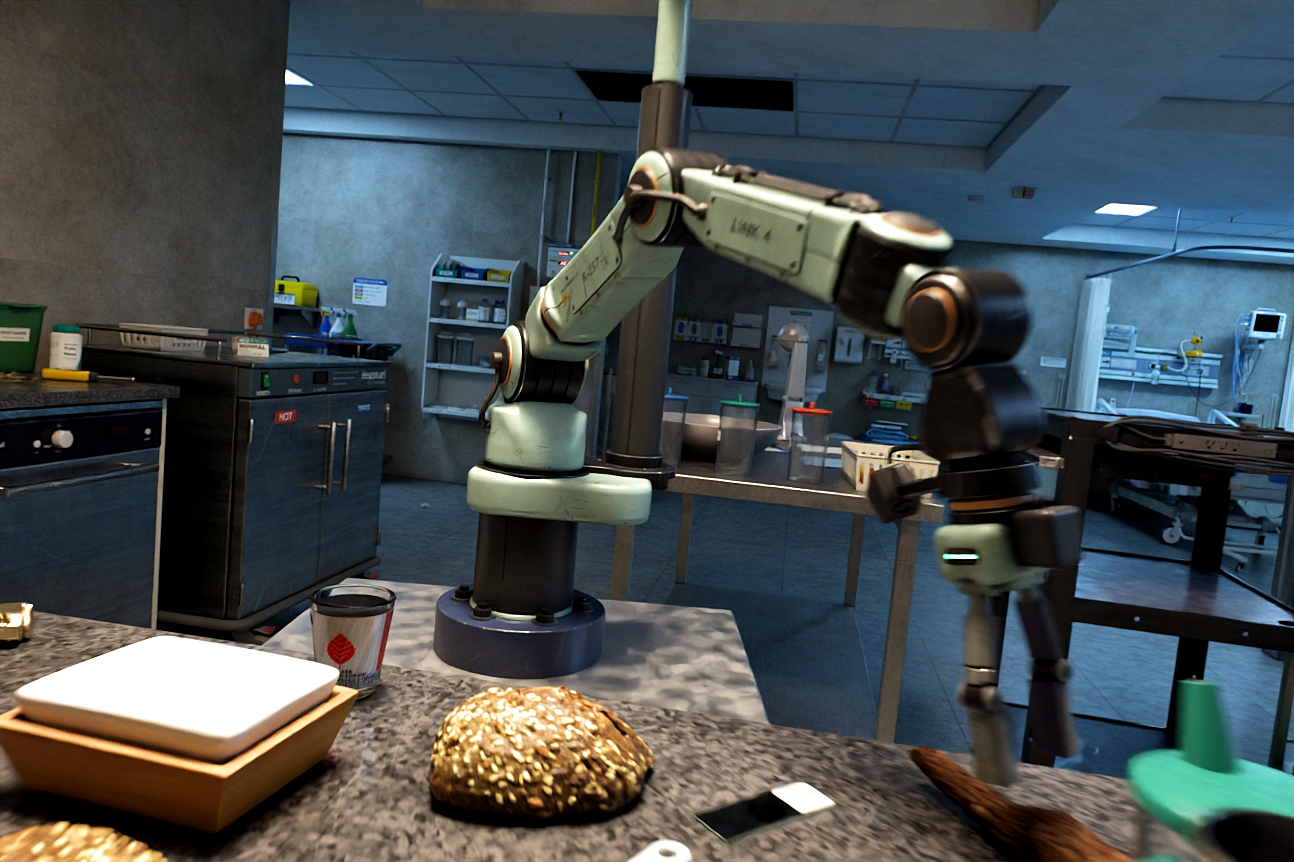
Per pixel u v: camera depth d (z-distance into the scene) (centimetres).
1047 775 51.8
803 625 294.5
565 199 613.6
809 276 50.1
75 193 272.4
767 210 52.8
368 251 638.1
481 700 46.8
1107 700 322.4
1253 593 213.2
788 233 51.3
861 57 370.1
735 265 882.9
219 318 345.7
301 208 643.6
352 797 42.4
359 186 635.7
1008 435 40.6
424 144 626.2
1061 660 43.3
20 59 249.1
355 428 316.1
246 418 254.2
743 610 305.2
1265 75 387.9
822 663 259.3
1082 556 40.1
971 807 44.6
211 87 327.4
